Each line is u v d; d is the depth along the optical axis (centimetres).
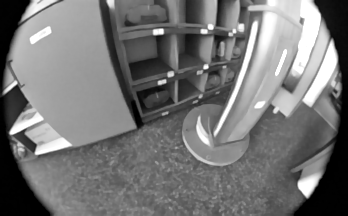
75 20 20.0
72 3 15.7
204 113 69.4
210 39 62.6
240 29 74.4
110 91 42.9
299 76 47.4
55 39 18.9
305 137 46.6
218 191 39.0
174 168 52.6
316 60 28.6
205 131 58.0
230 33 61.5
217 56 83.4
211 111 70.6
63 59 24.5
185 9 70.4
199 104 96.9
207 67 72.4
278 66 20.3
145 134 72.2
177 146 64.6
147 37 73.3
